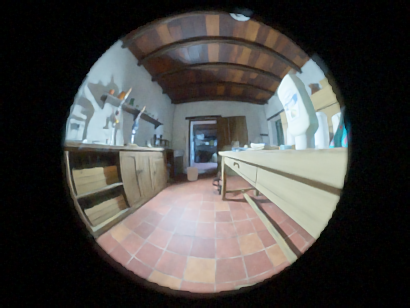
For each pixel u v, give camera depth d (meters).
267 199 0.810
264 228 0.368
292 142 0.183
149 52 0.432
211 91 2.081
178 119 2.718
